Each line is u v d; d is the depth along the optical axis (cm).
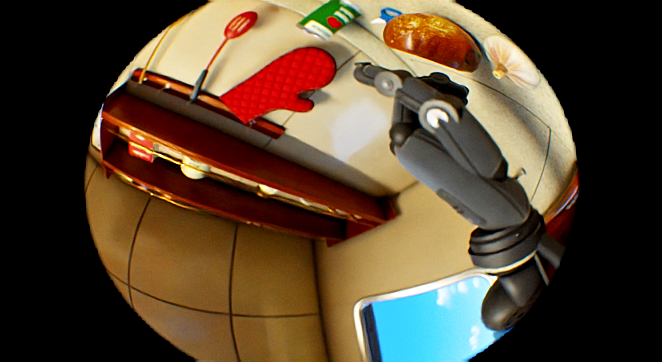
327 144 60.5
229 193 69.2
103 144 24.0
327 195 65.9
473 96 22.2
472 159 7.1
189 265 62.1
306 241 122.9
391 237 82.6
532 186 20.5
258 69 36.2
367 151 65.0
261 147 58.0
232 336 48.5
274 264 95.2
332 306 85.7
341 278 92.4
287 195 81.9
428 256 64.3
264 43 30.2
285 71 33.9
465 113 6.9
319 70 34.8
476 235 9.3
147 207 61.3
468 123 6.8
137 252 44.1
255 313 66.1
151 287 38.7
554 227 24.8
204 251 72.7
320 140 58.8
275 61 32.0
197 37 22.0
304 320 78.3
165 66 25.2
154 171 48.2
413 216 78.8
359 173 74.6
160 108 35.3
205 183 63.5
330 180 74.0
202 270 65.3
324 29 21.4
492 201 7.0
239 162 47.8
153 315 26.4
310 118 51.4
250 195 76.2
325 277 101.5
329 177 74.7
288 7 21.0
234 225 94.9
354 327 68.0
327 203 64.3
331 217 103.9
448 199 10.0
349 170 72.5
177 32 16.2
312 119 51.8
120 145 37.1
